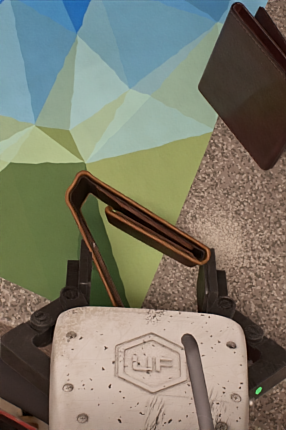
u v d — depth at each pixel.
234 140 0.854
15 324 0.772
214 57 0.817
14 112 0.837
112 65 0.865
